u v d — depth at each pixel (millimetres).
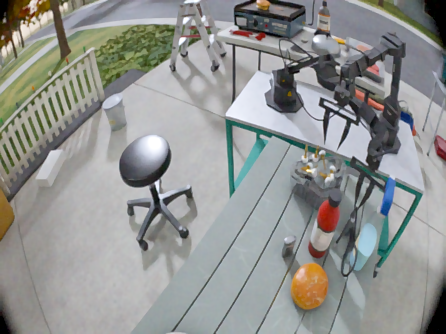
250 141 1958
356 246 538
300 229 671
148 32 4741
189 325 522
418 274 961
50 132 2254
